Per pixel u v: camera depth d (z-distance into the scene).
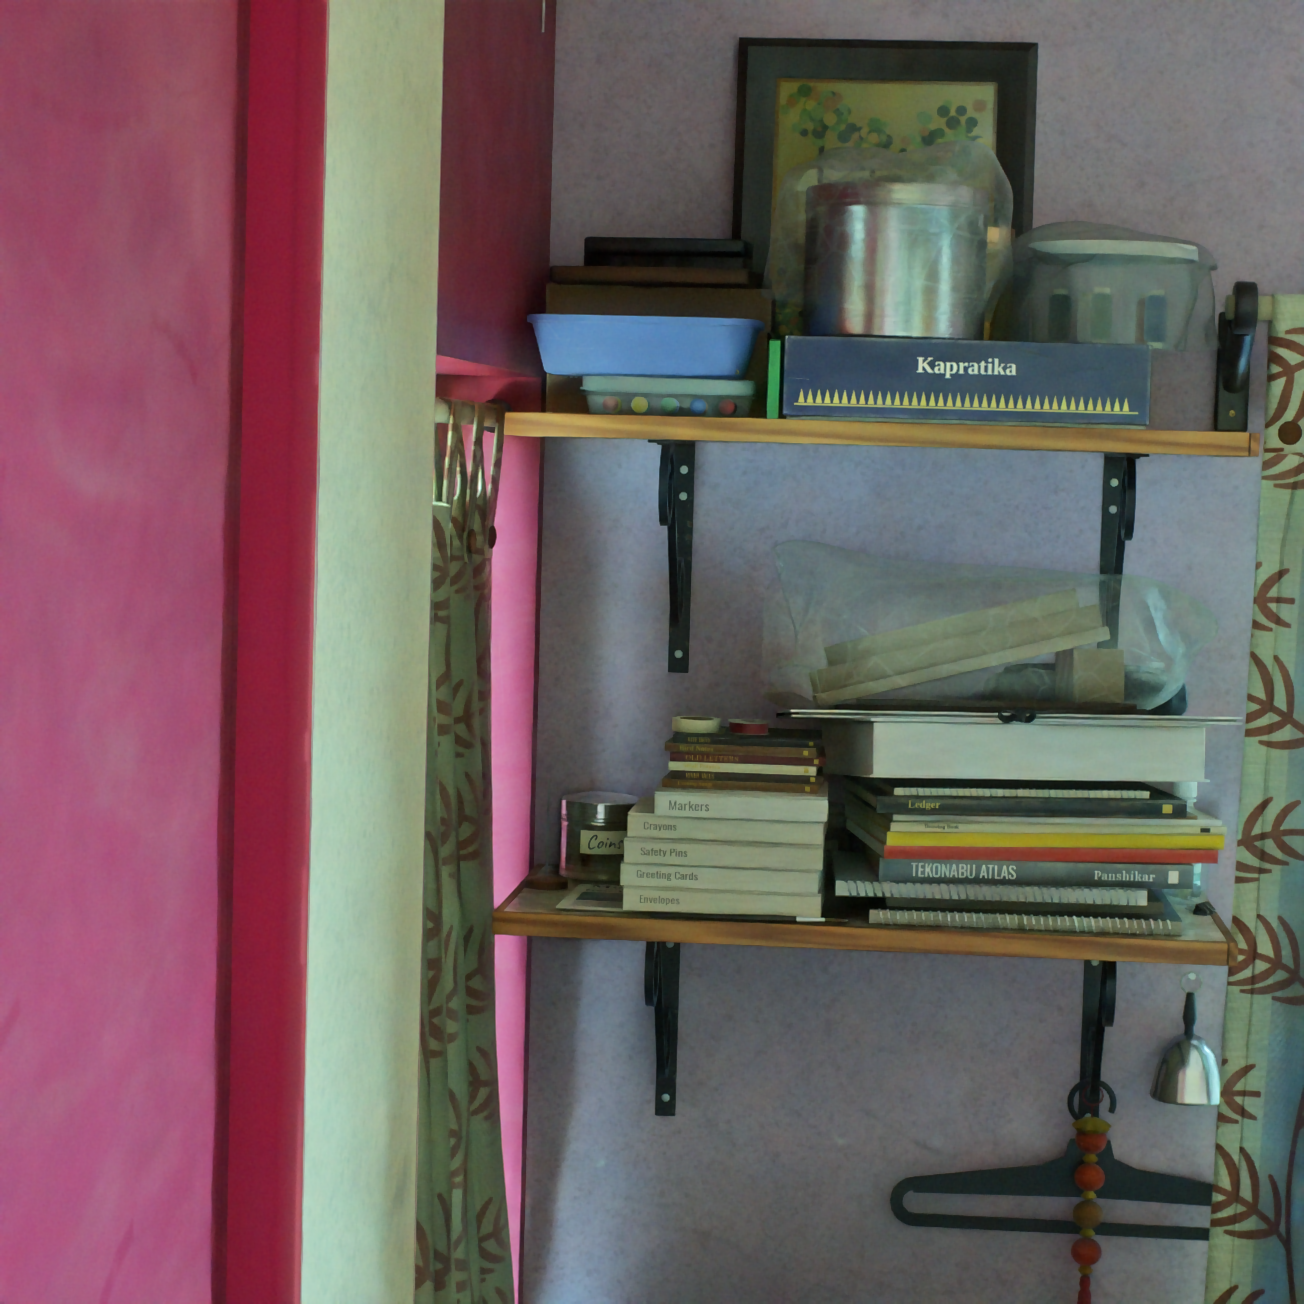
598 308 2.912
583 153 3.088
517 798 3.098
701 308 2.905
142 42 1.463
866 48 3.036
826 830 2.888
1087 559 3.068
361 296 1.825
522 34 2.831
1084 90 3.037
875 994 3.118
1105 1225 3.076
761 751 2.816
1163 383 3.049
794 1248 3.144
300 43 1.692
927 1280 3.133
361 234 1.817
